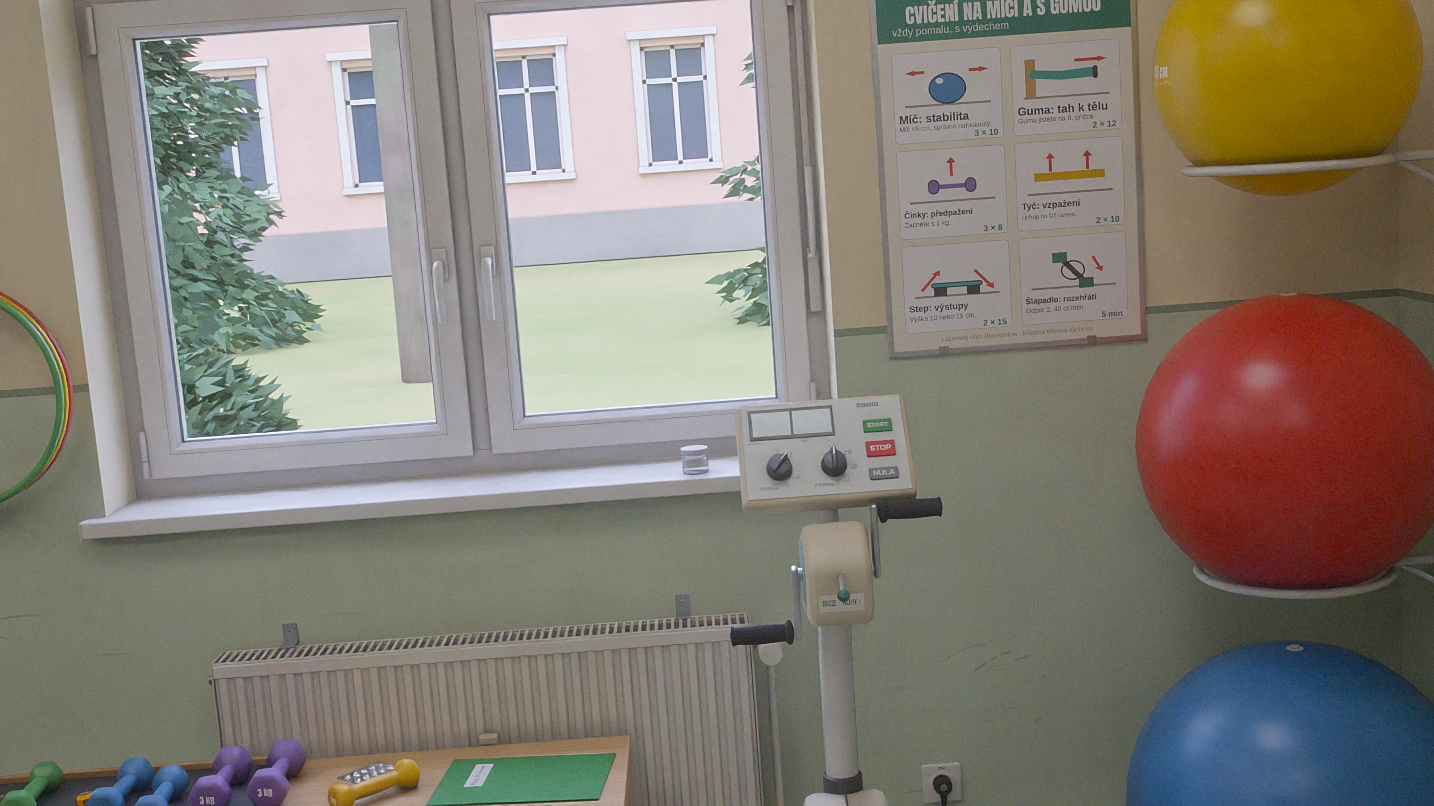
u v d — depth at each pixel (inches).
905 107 128.47
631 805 126.79
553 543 133.42
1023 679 136.07
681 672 130.39
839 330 131.29
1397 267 131.55
